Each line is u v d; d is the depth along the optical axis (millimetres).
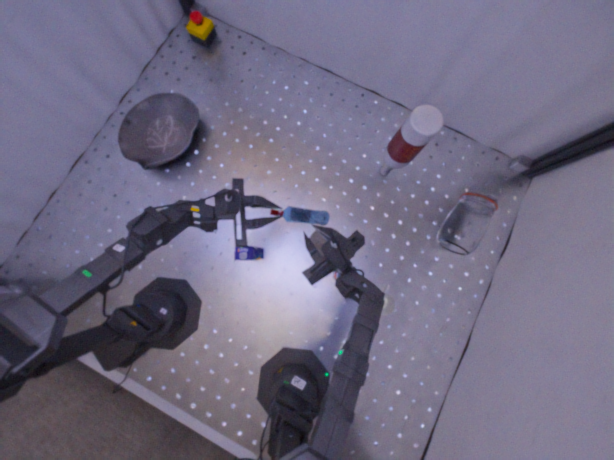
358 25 664
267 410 674
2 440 493
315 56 828
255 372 698
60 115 697
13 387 301
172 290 724
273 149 809
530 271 633
